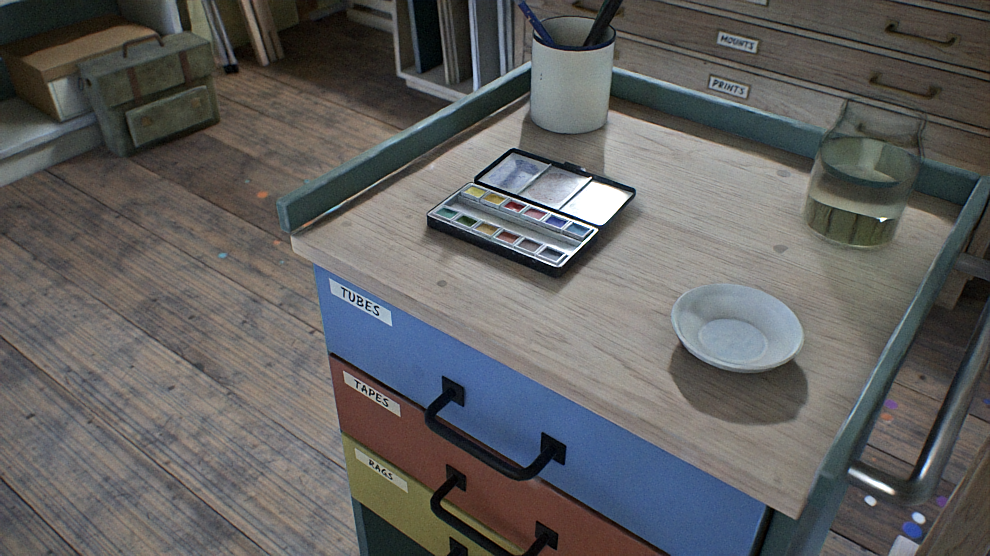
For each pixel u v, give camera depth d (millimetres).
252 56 2812
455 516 678
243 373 1592
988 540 870
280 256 1897
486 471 679
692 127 837
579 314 601
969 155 1570
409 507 803
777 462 494
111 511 1337
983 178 703
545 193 716
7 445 1445
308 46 2886
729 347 567
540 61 792
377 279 633
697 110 836
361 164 719
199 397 1540
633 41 1899
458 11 2407
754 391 541
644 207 717
